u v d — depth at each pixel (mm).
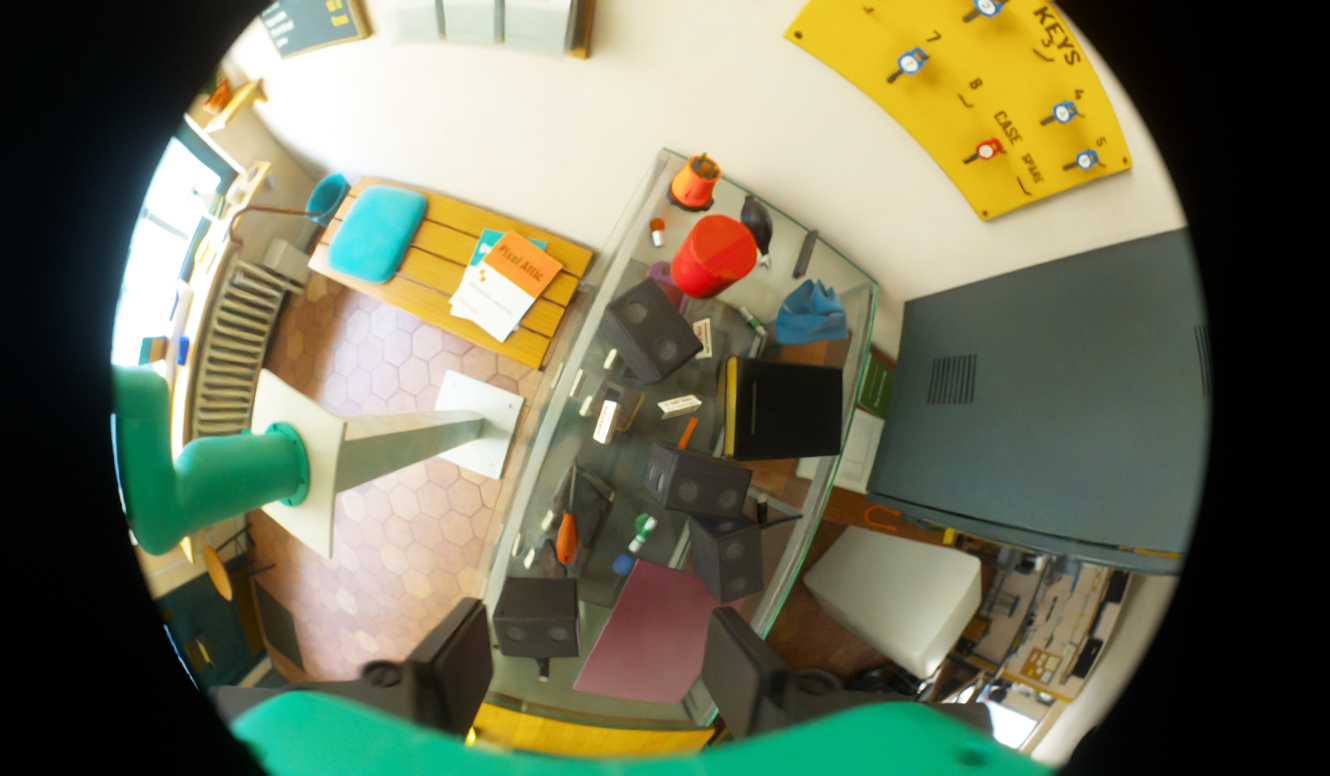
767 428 437
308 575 880
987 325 368
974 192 257
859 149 324
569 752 363
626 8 219
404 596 1059
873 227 450
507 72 345
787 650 1567
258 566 728
